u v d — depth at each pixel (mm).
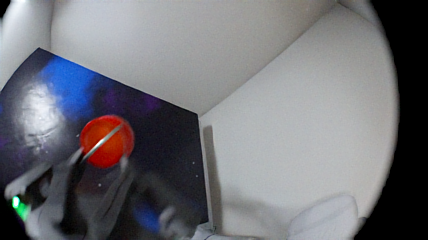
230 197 652
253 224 426
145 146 520
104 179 324
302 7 369
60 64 369
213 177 845
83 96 422
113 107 512
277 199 413
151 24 543
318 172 299
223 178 771
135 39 599
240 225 481
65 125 308
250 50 697
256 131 711
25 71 170
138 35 583
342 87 277
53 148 230
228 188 699
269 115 669
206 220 450
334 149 265
